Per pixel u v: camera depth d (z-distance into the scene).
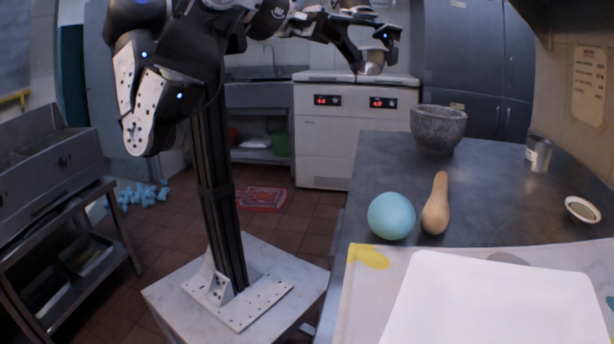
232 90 2.309
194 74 0.340
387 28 0.453
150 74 0.320
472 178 0.508
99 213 1.947
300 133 2.176
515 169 0.541
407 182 0.505
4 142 0.774
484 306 0.213
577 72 0.404
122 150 2.476
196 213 2.024
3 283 0.471
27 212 0.668
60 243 1.214
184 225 1.869
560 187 0.435
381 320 0.231
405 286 0.242
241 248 0.692
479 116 1.729
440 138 0.593
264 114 2.371
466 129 1.790
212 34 0.329
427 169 0.558
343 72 2.122
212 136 0.556
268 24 0.354
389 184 0.500
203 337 0.575
